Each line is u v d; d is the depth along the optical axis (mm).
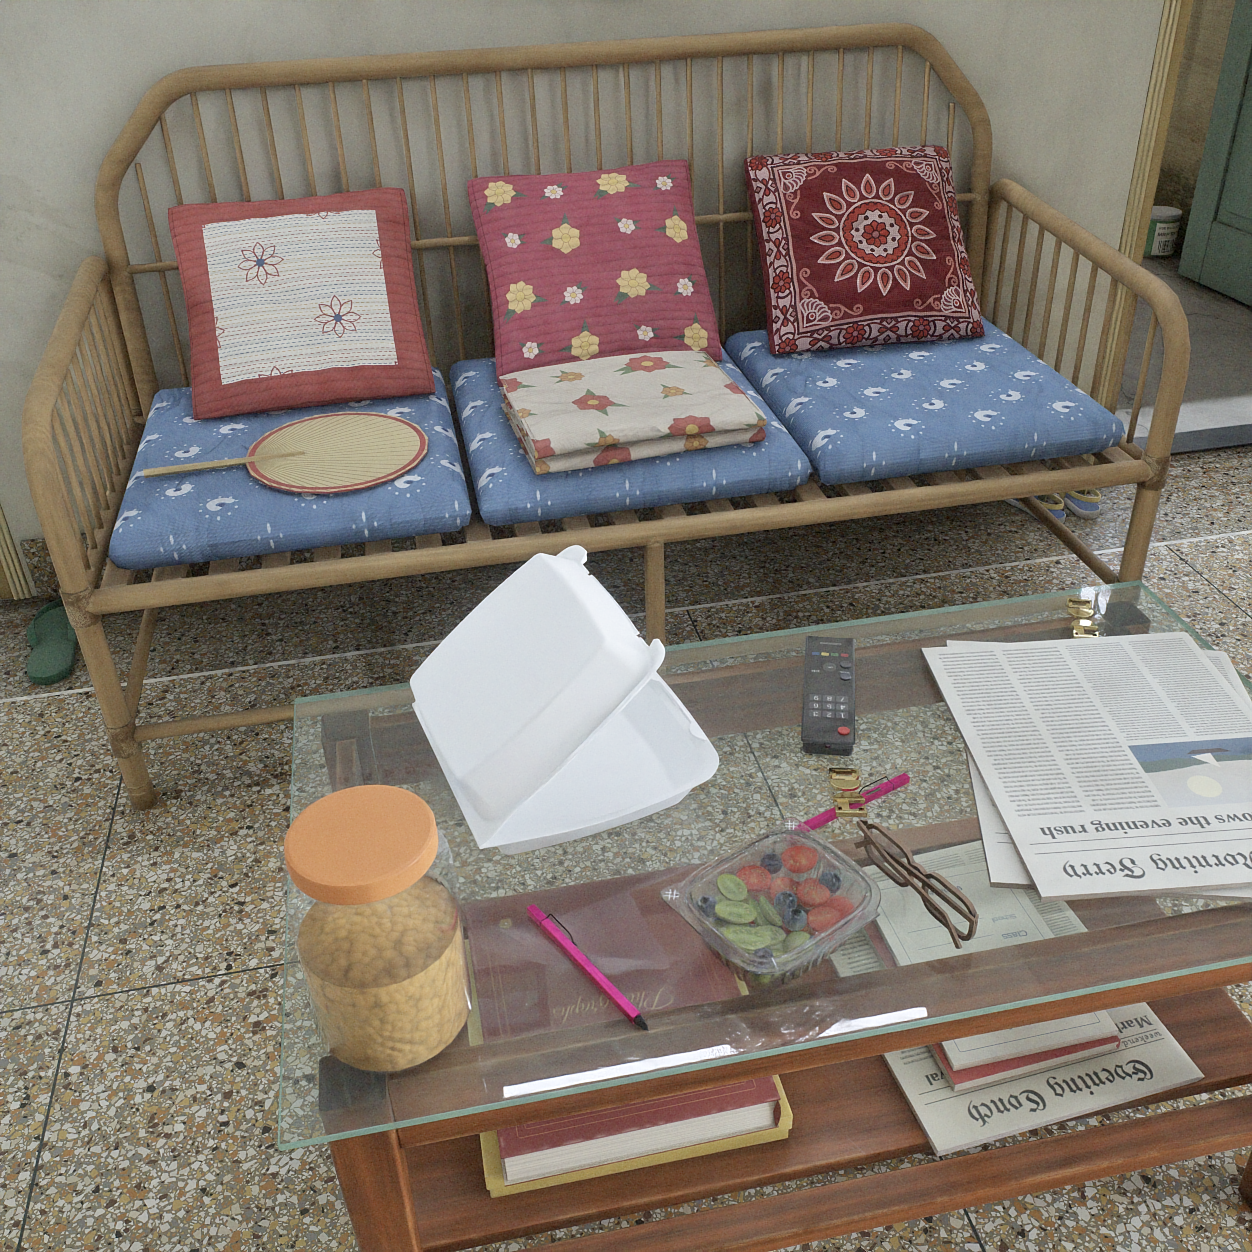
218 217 1851
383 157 1955
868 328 1946
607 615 982
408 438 1731
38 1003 1445
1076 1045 1151
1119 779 1051
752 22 1959
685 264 1929
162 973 1477
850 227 1960
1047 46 2073
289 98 1883
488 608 1053
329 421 1787
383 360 1832
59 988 1463
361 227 1868
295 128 1907
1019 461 1777
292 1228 1202
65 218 1909
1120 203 2250
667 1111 1041
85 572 1539
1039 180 2196
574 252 1904
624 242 1911
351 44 1861
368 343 1825
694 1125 1047
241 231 1840
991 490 1732
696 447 1667
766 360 1964
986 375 1877
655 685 1132
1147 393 2848
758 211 1988
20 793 1766
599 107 1981
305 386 1811
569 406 1687
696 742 1061
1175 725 1110
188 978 1470
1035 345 2370
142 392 1988
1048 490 1750
